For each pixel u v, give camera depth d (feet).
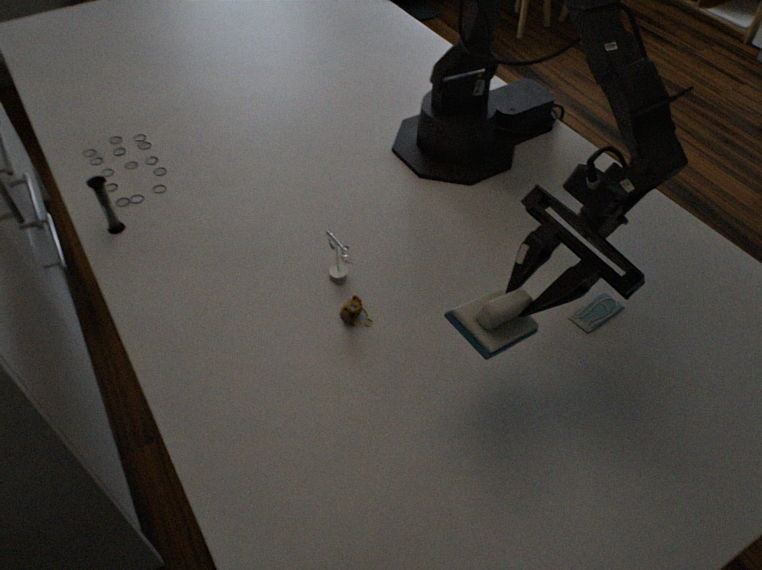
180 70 4.066
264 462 2.241
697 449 2.272
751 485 2.181
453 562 2.010
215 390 2.442
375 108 3.766
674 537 2.062
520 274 2.167
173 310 2.713
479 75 3.157
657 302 2.740
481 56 2.832
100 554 3.830
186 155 3.455
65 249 6.435
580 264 2.076
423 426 2.336
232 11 4.632
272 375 2.488
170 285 2.811
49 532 3.408
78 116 3.712
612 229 2.119
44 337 3.530
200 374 2.492
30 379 2.836
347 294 2.774
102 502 3.467
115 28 4.455
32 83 3.961
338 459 2.248
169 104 3.798
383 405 2.396
